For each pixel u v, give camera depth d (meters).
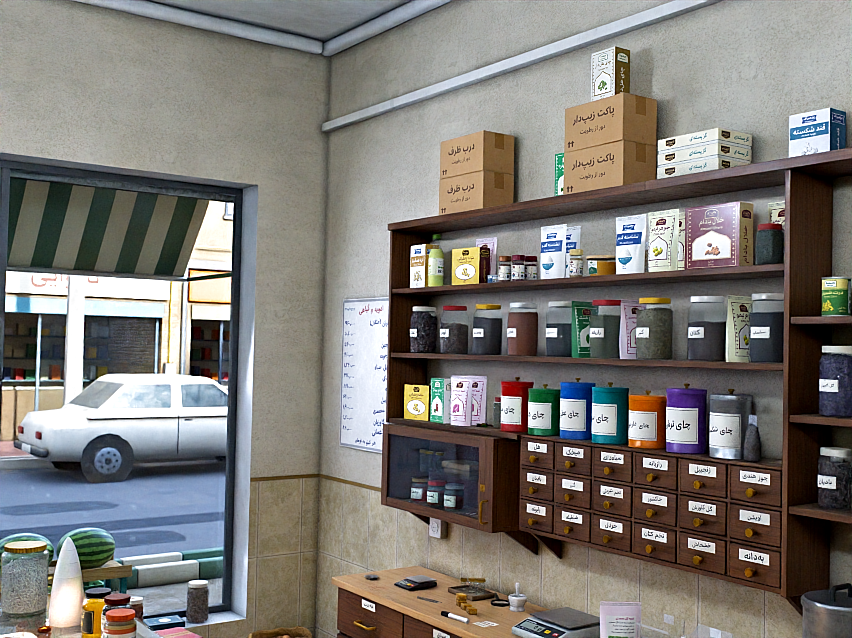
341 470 5.037
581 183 3.436
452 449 4.263
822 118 2.773
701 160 3.012
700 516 2.954
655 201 3.362
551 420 3.591
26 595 3.258
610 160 3.323
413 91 4.633
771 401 2.993
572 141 3.486
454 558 4.242
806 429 2.756
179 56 4.801
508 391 3.742
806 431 2.756
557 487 3.461
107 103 4.593
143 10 4.633
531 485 3.571
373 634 3.934
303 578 5.157
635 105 3.307
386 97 4.822
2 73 4.325
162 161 4.744
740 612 3.055
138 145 4.676
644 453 3.153
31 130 4.393
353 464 4.944
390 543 4.647
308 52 5.219
